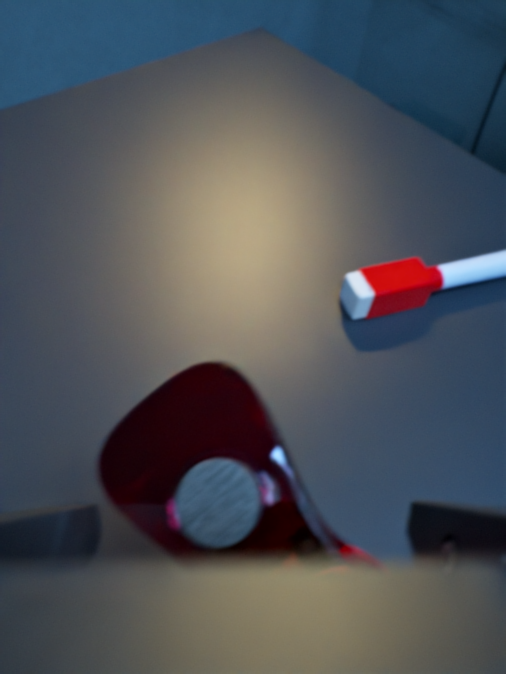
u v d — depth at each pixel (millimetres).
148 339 229
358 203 294
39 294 238
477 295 261
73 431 202
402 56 1426
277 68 372
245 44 388
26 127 309
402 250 275
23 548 87
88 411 207
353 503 194
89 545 122
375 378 227
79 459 195
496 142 1351
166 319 236
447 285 252
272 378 223
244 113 336
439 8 1294
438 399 224
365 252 272
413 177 312
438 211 296
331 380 225
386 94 1519
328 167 311
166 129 319
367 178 308
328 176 306
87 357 221
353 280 237
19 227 262
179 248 263
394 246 277
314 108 347
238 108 339
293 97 352
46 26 916
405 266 245
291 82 363
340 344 236
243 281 253
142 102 334
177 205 281
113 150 303
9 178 282
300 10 1269
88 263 252
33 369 216
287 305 247
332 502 194
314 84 364
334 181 304
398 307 246
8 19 871
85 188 282
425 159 324
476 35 1262
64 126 312
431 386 227
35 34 912
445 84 1376
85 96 332
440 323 248
